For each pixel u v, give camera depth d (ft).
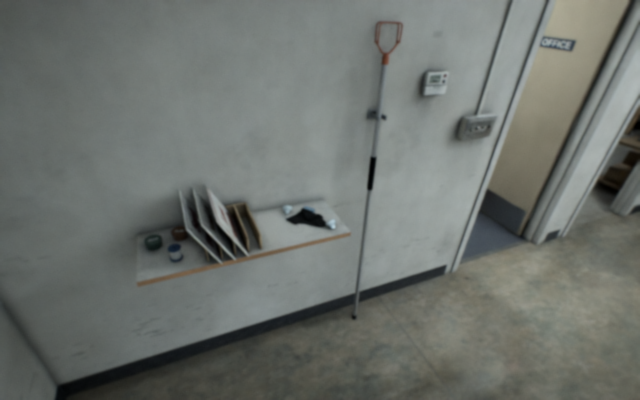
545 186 9.075
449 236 7.698
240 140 4.509
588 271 8.794
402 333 6.915
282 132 4.694
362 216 6.209
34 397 4.668
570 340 6.954
